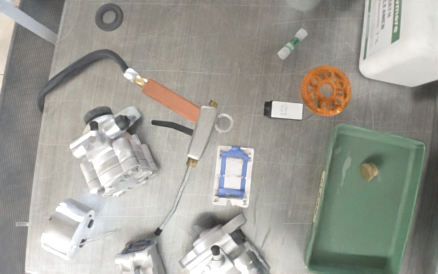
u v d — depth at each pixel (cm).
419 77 45.8
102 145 45.1
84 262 53.3
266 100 53.5
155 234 51.8
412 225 53.2
